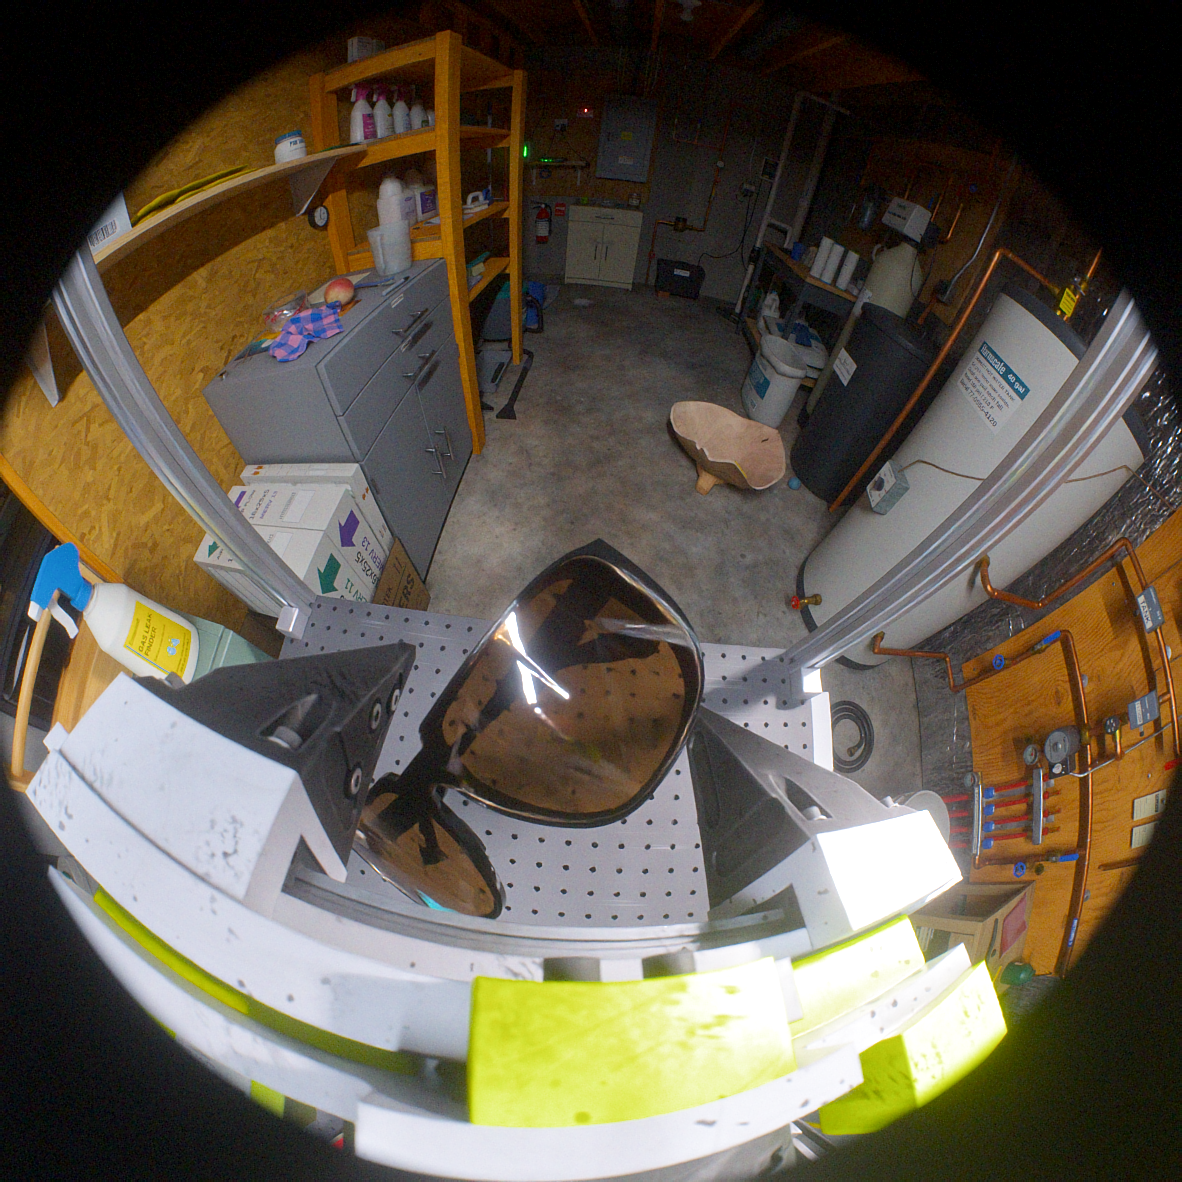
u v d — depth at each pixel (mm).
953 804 851
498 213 1193
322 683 64
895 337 913
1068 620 524
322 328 580
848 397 1251
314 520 665
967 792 806
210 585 683
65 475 200
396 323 724
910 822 55
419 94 477
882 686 1254
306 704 57
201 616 654
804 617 1349
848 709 1187
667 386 1968
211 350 497
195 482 202
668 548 1457
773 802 67
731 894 65
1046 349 277
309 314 580
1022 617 734
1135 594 267
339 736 55
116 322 67
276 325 600
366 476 803
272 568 328
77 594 143
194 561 600
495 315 1818
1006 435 461
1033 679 638
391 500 937
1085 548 470
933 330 1042
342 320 617
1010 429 445
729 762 85
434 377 1023
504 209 1176
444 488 1314
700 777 97
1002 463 142
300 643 383
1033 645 660
